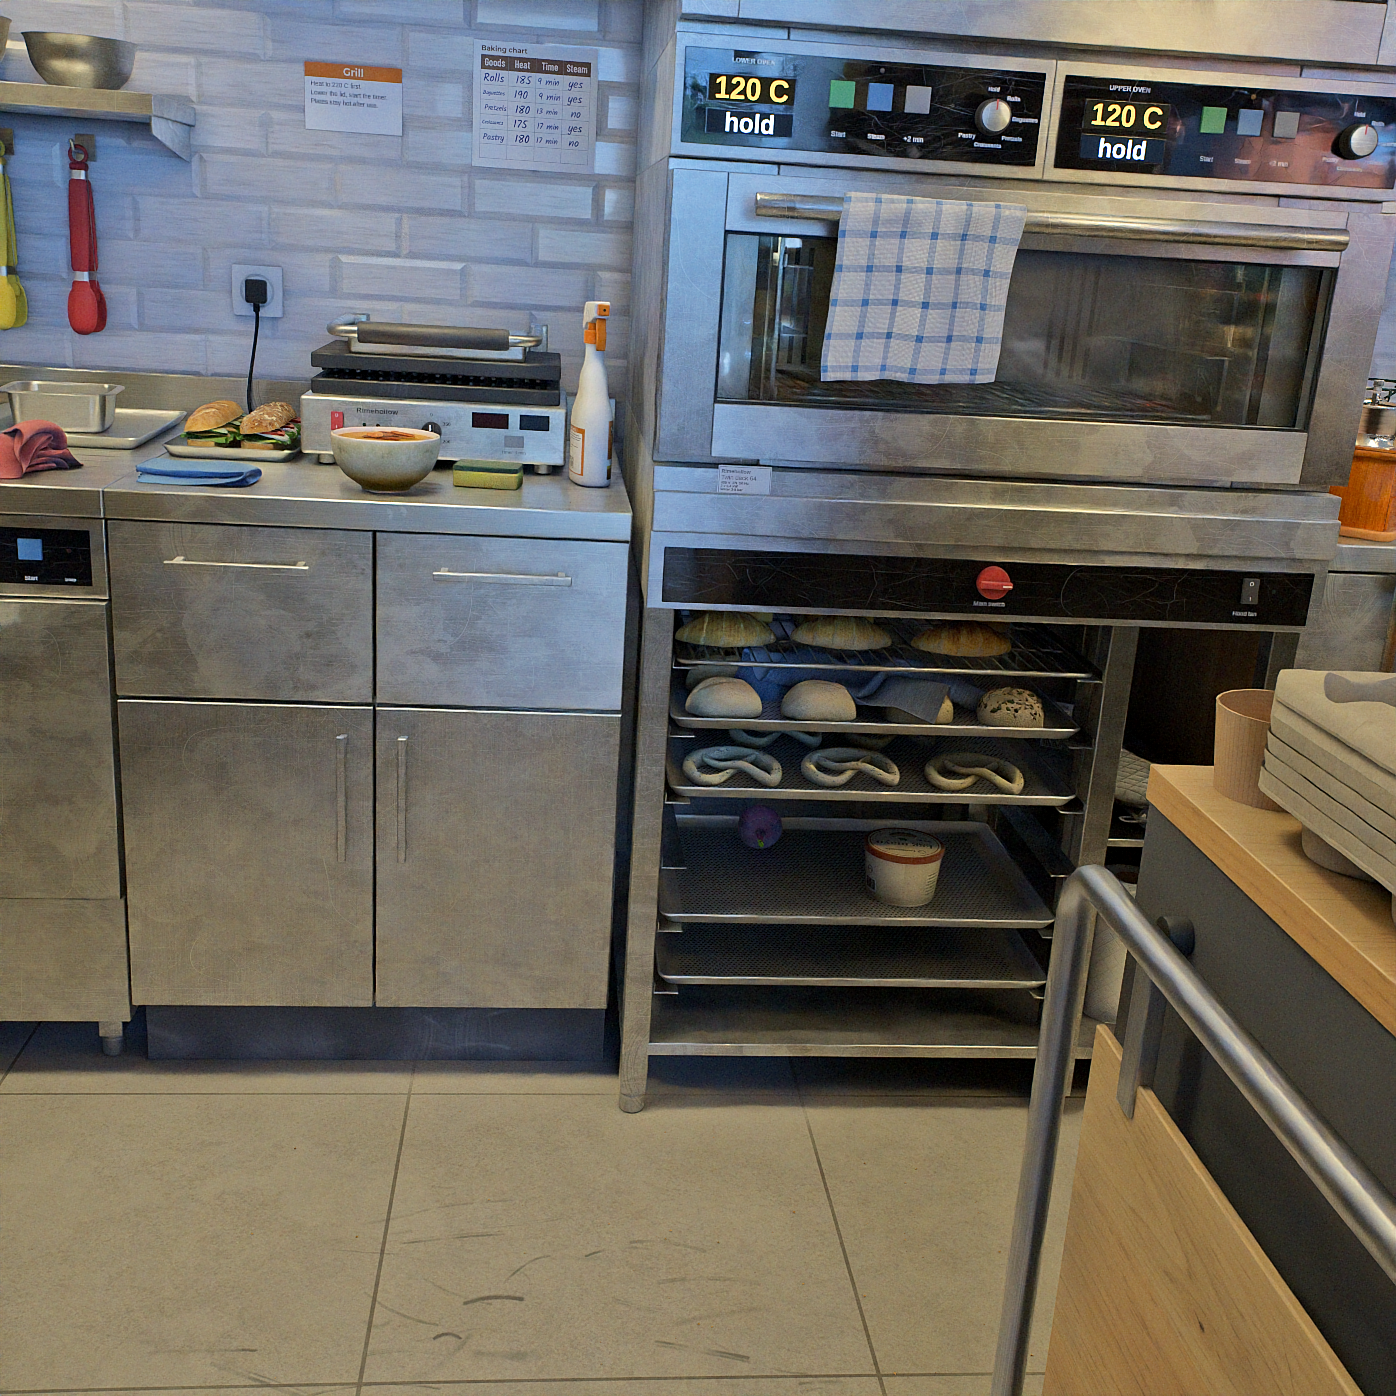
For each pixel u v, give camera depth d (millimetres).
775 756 2353
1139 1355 941
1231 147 1903
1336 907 815
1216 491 2040
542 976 2283
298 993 2254
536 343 2251
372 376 2323
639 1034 2241
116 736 2135
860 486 1990
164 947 2214
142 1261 1902
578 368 2729
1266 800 954
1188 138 1895
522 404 2336
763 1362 1796
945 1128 2296
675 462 1996
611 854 2235
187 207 2592
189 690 2105
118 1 2495
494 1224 2011
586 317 2251
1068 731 2193
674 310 1887
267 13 2520
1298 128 1903
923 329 1837
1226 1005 859
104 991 2238
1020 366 2471
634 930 2191
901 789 2245
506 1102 2290
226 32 2519
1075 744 2191
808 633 2197
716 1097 2339
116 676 2090
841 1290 1928
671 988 2247
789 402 1963
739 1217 2057
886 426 1954
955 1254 2011
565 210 2648
